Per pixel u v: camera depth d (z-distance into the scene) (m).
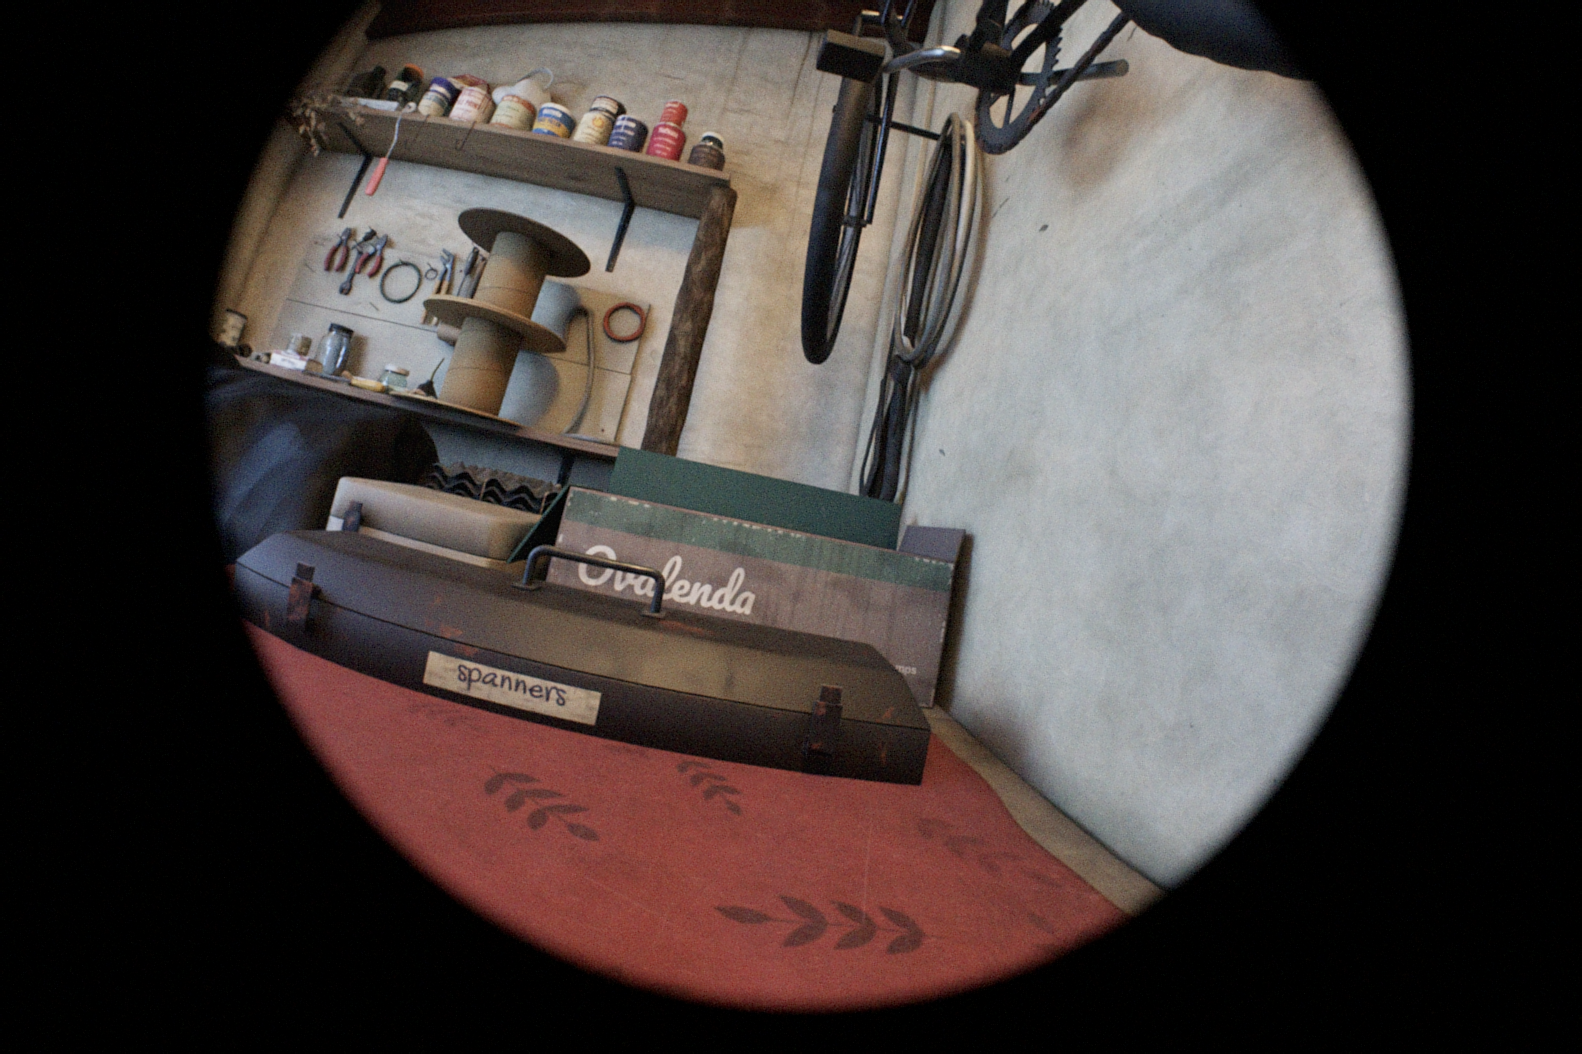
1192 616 0.358
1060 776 0.447
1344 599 0.245
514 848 0.242
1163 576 0.397
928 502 0.969
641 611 0.514
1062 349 0.628
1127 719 0.391
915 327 1.220
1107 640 0.441
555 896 0.213
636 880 0.245
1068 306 0.633
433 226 1.598
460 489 0.926
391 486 0.706
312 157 1.585
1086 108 0.668
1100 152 0.617
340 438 0.820
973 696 0.646
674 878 0.256
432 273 1.550
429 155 1.573
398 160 1.621
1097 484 0.509
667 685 0.424
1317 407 0.293
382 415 0.928
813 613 0.680
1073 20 0.743
